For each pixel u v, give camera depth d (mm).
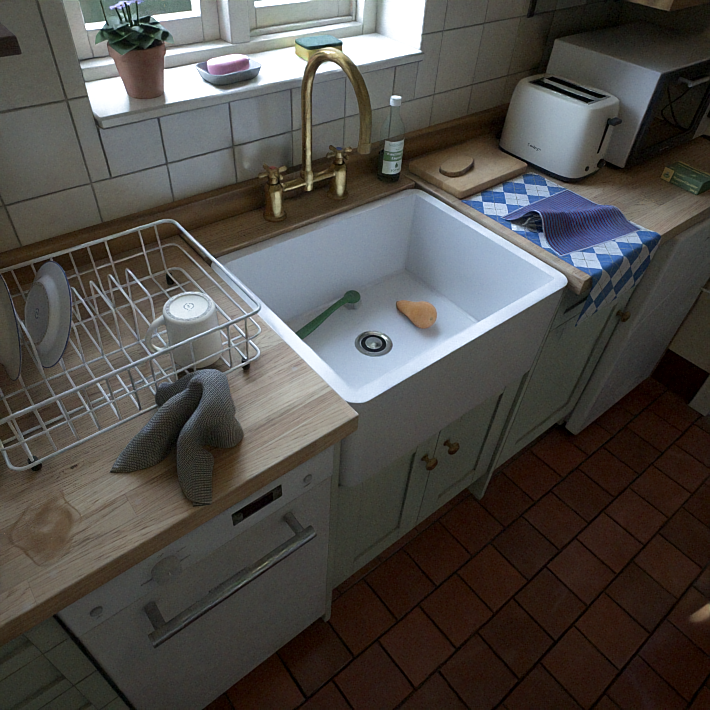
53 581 656
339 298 1447
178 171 1147
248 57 1253
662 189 1470
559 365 1544
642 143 1468
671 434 2051
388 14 1400
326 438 841
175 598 887
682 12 1671
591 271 1176
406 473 1302
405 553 1666
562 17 1636
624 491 1863
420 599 1569
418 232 1452
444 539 1704
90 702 942
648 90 1380
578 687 1429
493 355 1128
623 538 1738
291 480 897
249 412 855
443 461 1395
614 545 1720
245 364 896
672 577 1655
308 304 1385
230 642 1135
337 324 1376
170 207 1158
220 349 898
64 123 961
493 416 1454
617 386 1931
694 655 1501
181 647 1003
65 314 802
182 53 1183
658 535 1752
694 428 2078
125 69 1003
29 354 918
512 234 1268
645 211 1379
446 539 1704
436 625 1527
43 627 733
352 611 1535
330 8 1390
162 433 761
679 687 1442
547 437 2010
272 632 1258
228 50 1241
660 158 1611
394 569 1627
